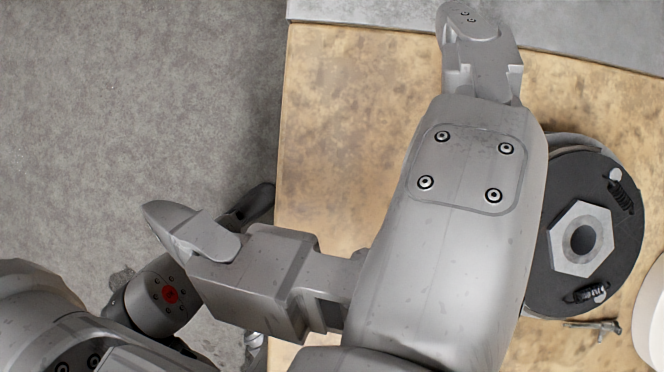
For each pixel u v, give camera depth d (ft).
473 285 0.295
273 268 0.405
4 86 3.794
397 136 0.871
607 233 0.695
